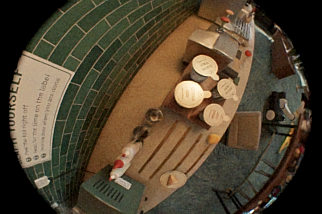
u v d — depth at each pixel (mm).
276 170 463
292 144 385
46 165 181
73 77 209
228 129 725
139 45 383
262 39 1242
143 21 277
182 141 499
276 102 1055
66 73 176
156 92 523
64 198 293
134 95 534
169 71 522
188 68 393
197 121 438
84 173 542
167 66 524
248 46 472
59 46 112
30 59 57
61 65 151
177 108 390
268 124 1056
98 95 364
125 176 471
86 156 492
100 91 362
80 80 240
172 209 1312
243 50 477
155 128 515
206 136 487
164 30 444
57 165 249
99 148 544
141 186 448
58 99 190
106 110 484
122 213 222
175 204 1318
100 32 184
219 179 1274
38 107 130
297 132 364
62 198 268
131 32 282
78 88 250
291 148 377
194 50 346
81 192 244
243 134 604
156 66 530
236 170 1248
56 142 232
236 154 1273
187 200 1302
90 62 234
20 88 60
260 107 1256
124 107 537
